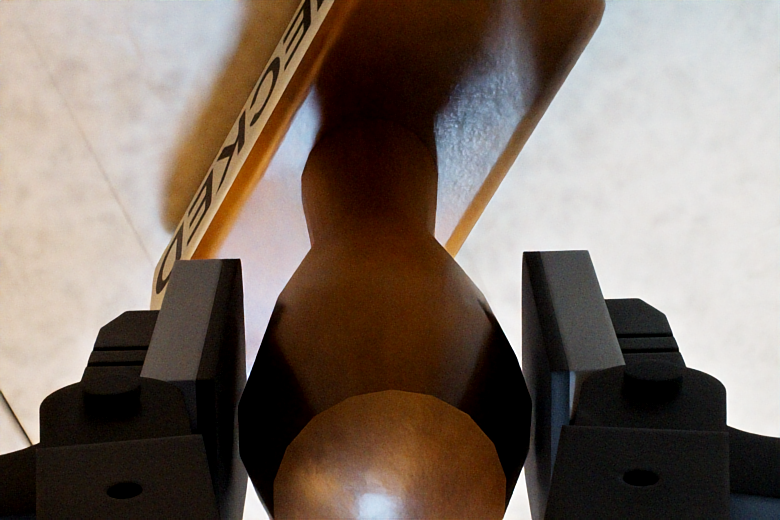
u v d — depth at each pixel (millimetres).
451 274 197
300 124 228
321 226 219
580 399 166
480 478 186
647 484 139
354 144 225
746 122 253
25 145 251
